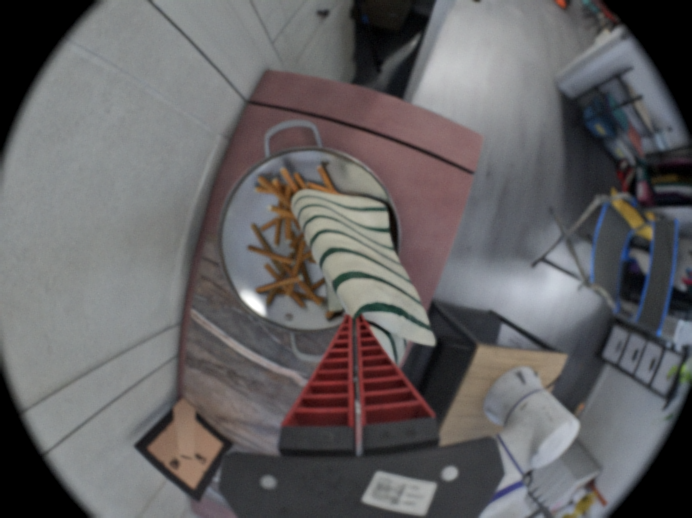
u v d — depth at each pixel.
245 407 0.494
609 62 0.449
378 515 0.054
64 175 0.126
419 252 0.450
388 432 0.092
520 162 1.131
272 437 0.501
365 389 0.127
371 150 0.434
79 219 0.172
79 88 0.089
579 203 1.130
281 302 0.446
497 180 1.149
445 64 1.088
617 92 0.598
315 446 0.089
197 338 0.481
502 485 0.334
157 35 0.143
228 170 0.446
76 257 0.179
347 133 0.432
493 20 1.005
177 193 0.363
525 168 1.133
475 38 1.046
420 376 1.111
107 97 0.139
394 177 0.438
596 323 1.199
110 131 0.172
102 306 0.243
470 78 1.090
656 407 0.415
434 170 0.434
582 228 1.145
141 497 0.267
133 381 0.325
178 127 0.295
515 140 1.118
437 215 0.442
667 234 0.416
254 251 0.433
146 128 0.232
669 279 0.389
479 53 1.061
